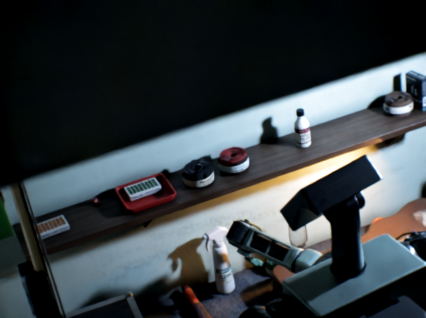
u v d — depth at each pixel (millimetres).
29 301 1987
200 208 2904
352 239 2020
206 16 582
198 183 2689
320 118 2924
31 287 1849
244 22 594
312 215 2044
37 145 577
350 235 2013
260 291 2975
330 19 617
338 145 2803
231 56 601
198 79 600
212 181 2715
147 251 2901
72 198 2713
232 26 592
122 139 598
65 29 550
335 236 2055
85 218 2651
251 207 2979
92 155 595
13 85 554
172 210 2650
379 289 2030
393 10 633
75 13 548
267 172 2729
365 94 2949
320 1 608
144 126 600
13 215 2664
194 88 602
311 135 2873
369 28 632
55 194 2686
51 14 543
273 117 2854
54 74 560
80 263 2826
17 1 532
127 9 560
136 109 592
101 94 578
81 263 2827
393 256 2112
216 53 596
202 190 2693
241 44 600
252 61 609
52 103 569
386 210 3208
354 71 644
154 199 2683
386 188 3163
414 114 2898
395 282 2045
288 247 2619
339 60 635
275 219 3039
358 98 2945
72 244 2574
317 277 2085
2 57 543
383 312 2012
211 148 2819
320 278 2081
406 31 645
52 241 2576
